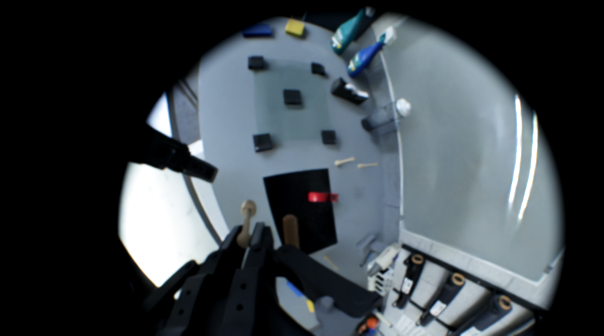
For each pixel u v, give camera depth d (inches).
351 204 20.86
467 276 12.83
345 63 9.91
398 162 19.02
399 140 16.35
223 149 8.01
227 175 9.34
